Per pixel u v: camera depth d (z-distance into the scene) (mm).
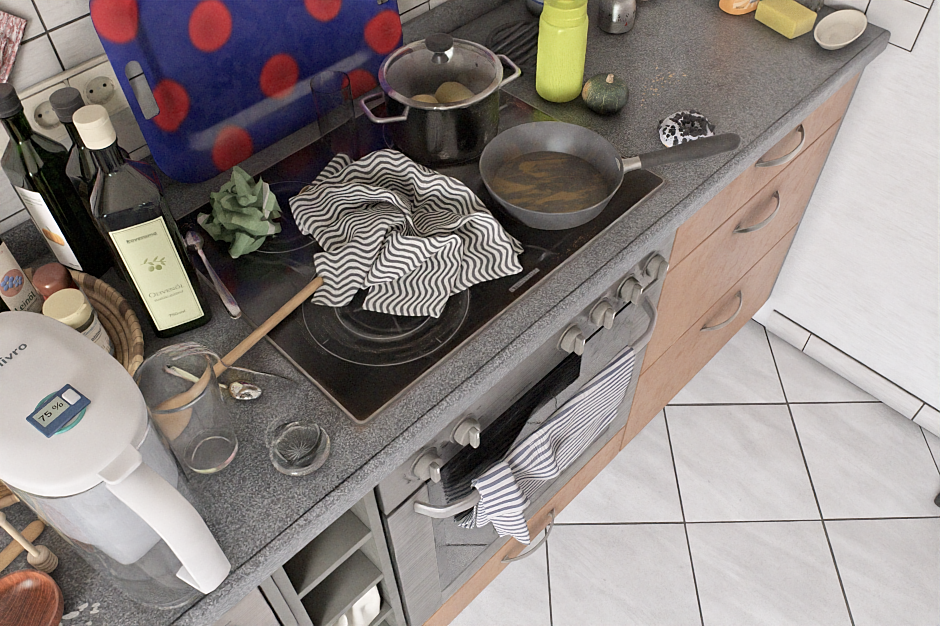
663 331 1429
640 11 1437
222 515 805
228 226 1004
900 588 1600
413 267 994
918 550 1652
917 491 1740
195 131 1114
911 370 1786
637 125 1216
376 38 1253
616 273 1043
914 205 1553
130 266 853
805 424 1859
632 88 1280
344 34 1220
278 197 1112
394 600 1186
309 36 1177
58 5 911
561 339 1076
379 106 1249
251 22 1099
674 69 1314
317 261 995
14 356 590
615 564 1646
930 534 1674
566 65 1197
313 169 1151
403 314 965
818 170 1620
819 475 1772
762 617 1569
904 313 1714
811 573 1625
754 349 2005
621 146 1183
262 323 963
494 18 1427
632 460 1805
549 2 1145
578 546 1673
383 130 1208
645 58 1336
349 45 1236
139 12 981
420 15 1351
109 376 582
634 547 1669
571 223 1045
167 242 852
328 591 1075
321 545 972
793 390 1922
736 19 1417
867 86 1485
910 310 1698
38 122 968
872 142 1543
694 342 1646
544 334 978
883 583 1608
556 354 1096
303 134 1212
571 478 1532
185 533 564
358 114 1243
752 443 1828
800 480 1765
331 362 924
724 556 1653
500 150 1132
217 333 960
